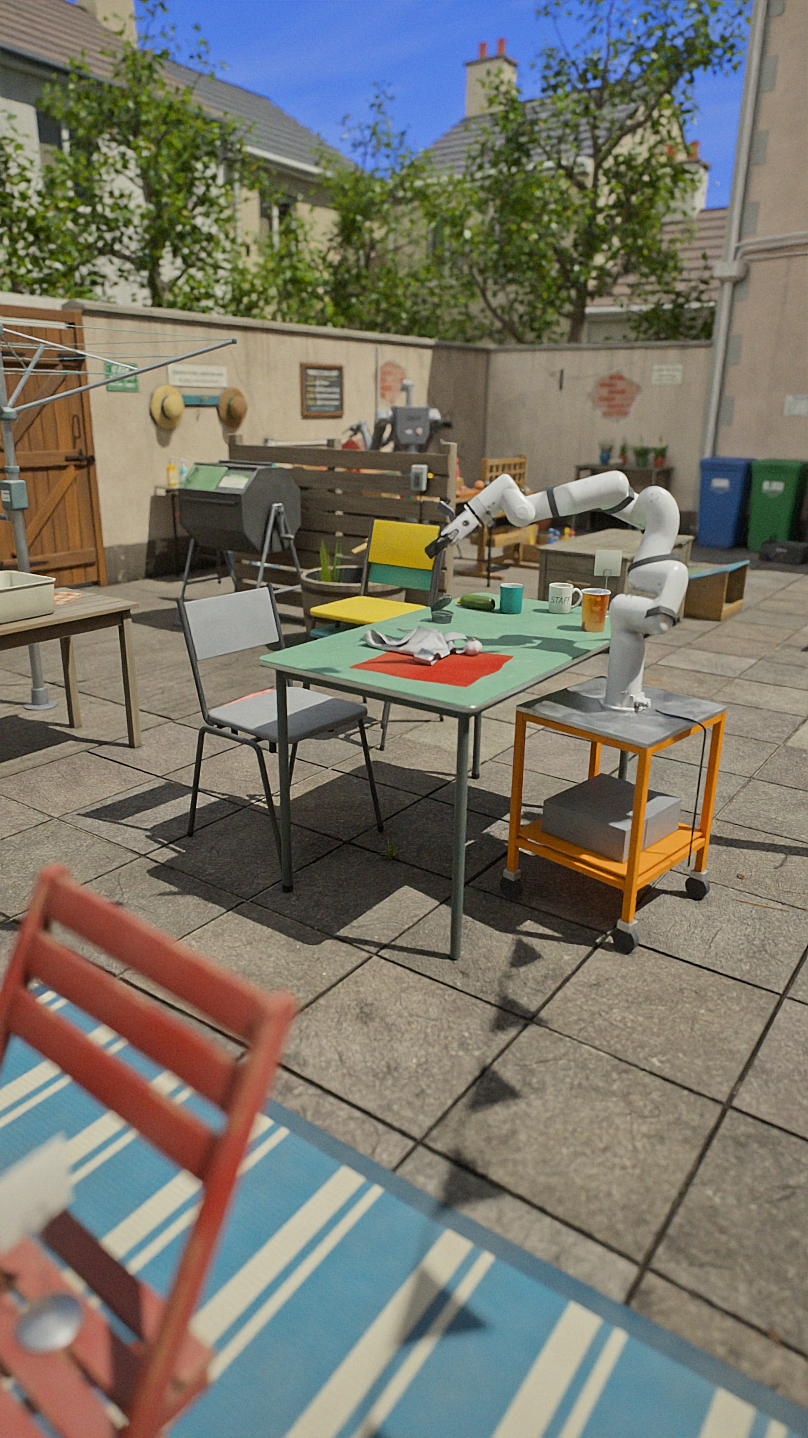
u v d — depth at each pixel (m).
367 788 3.504
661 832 2.623
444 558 5.477
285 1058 2.061
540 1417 1.340
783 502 9.022
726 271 9.127
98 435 6.886
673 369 9.838
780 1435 1.324
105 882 2.798
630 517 2.571
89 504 6.954
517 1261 1.580
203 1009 0.955
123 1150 1.800
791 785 3.592
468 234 11.687
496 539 7.640
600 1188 1.734
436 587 4.037
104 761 3.728
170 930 2.550
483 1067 2.043
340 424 9.101
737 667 5.205
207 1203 0.880
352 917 2.627
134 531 7.326
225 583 7.370
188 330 7.371
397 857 2.977
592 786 2.742
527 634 2.820
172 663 5.119
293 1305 1.499
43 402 3.961
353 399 9.188
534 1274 1.558
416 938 2.529
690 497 10.086
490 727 4.182
